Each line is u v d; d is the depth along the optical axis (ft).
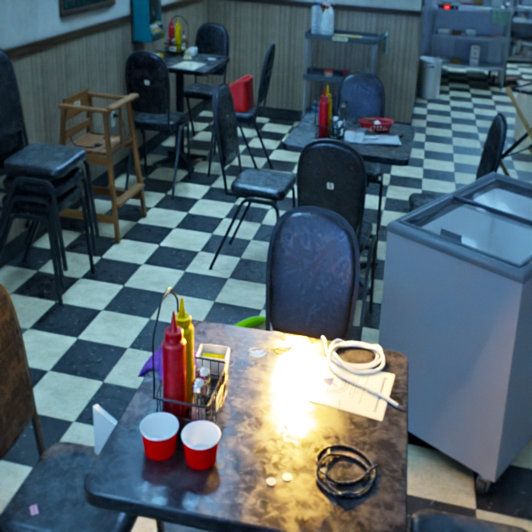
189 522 5.053
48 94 15.884
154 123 18.560
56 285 13.295
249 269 15.207
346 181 11.522
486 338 8.967
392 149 13.420
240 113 19.827
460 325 9.201
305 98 24.528
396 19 24.713
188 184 19.770
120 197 16.226
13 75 13.528
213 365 6.443
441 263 9.226
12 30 14.310
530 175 22.115
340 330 8.654
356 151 11.281
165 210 17.962
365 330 13.179
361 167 11.369
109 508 5.161
